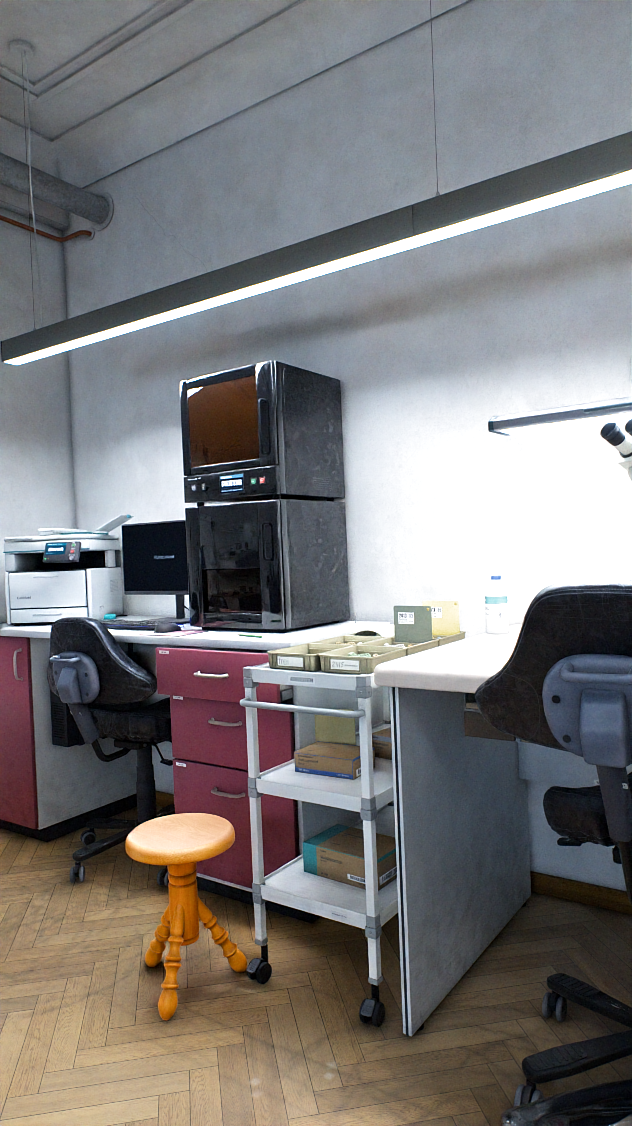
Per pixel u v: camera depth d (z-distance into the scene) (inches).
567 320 100.22
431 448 112.27
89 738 112.96
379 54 114.84
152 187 143.71
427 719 78.99
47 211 153.72
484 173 106.03
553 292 101.14
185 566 126.10
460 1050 72.92
